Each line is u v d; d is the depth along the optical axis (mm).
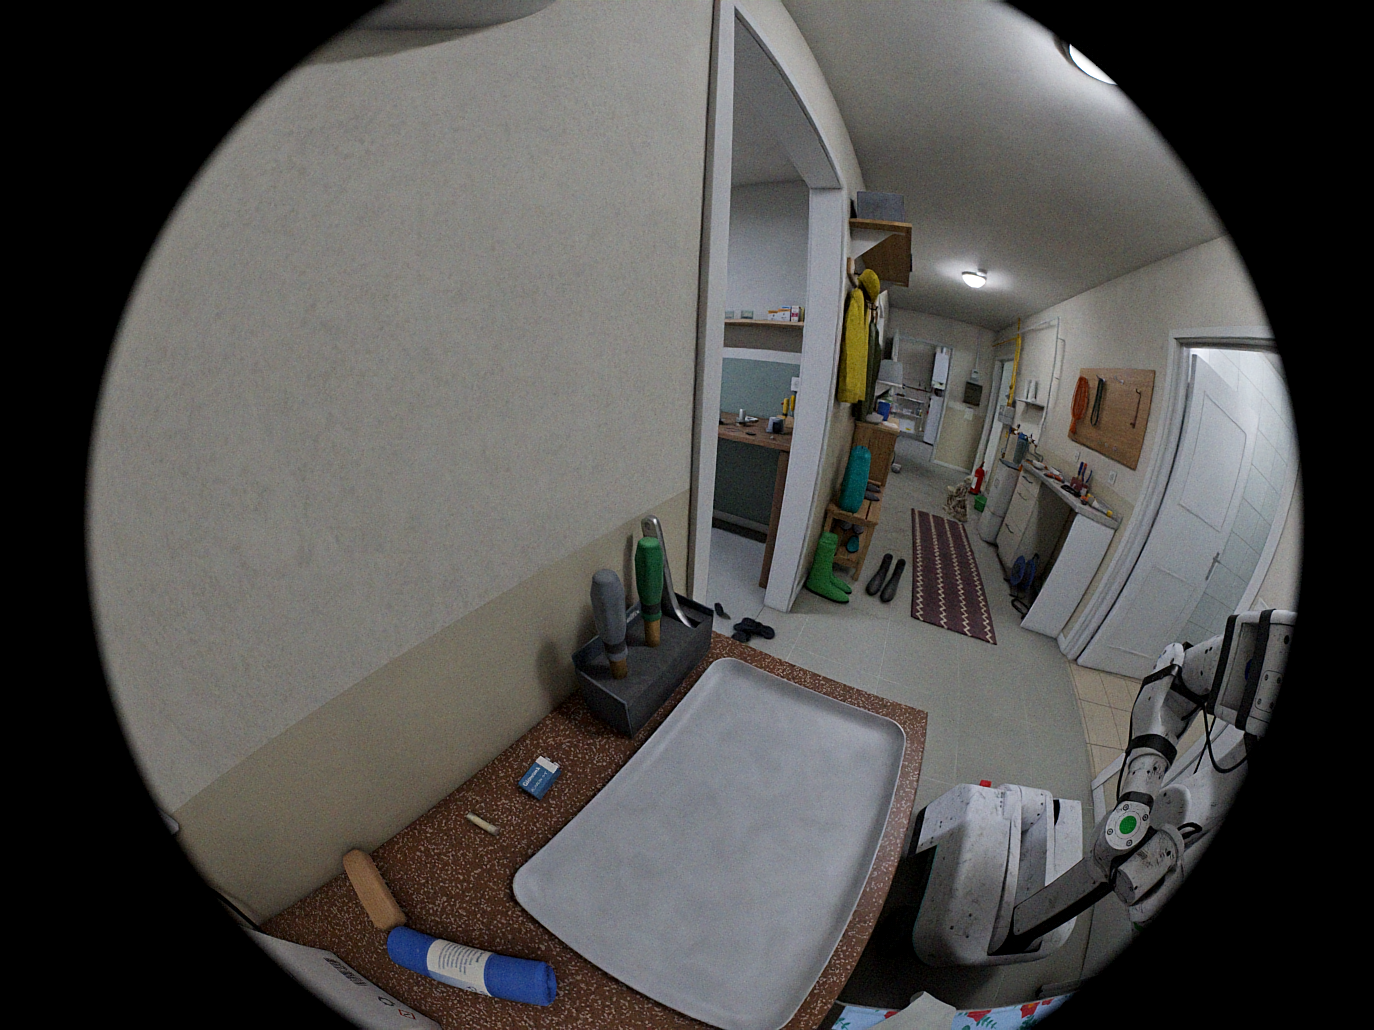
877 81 376
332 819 107
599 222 230
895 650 1499
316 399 109
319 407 113
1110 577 960
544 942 121
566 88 115
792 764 318
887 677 1351
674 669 393
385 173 72
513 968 75
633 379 347
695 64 172
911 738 331
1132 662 833
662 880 200
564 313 246
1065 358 1616
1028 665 1246
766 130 902
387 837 157
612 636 311
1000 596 1828
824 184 826
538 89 101
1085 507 1111
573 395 288
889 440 2271
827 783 292
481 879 163
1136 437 782
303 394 100
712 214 329
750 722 373
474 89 67
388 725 182
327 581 138
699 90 209
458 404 199
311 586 127
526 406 250
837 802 269
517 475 264
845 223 910
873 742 332
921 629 1620
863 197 925
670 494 479
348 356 119
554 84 105
